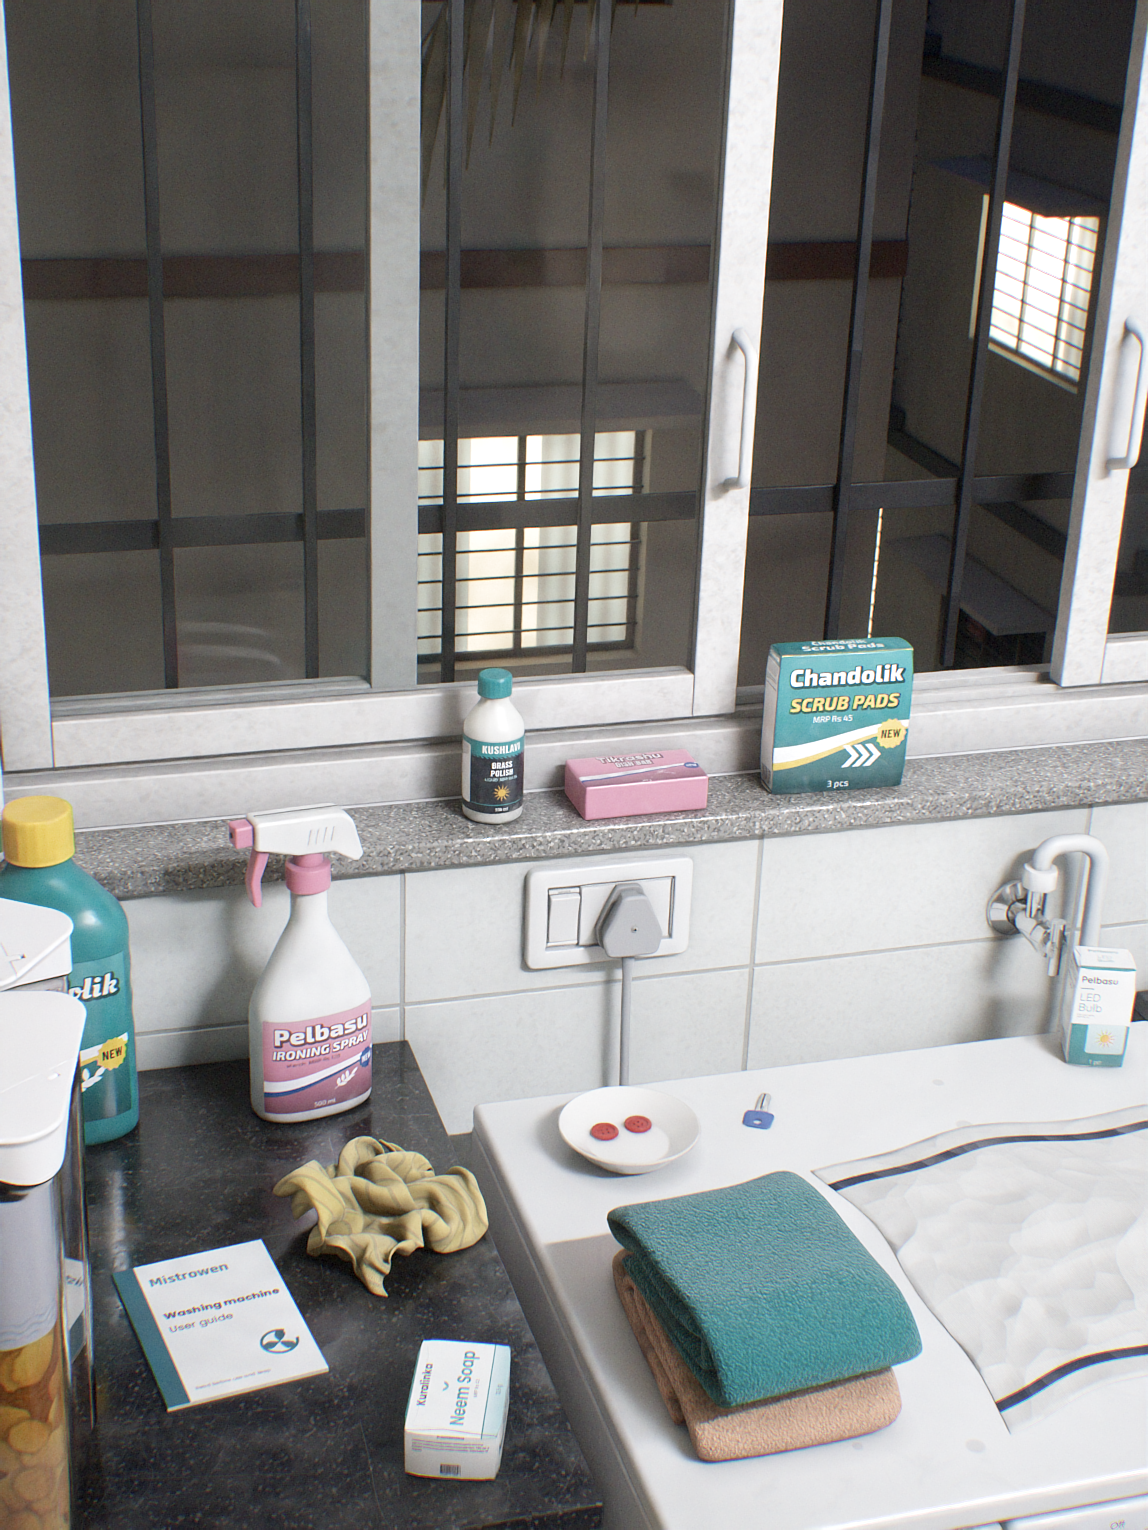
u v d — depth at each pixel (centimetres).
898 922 191.3
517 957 182.2
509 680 174.1
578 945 182.9
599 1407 147.1
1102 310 183.3
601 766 181.3
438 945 179.7
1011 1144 174.3
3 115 152.8
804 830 183.3
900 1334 140.9
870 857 187.8
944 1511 137.5
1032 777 189.5
